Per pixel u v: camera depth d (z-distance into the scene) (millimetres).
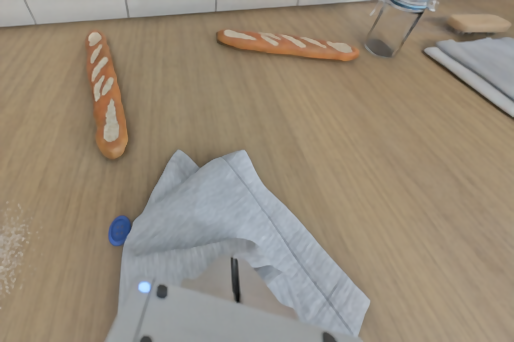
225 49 431
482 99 338
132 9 504
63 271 201
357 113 322
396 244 213
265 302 118
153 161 273
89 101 342
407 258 206
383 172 262
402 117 316
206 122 313
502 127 303
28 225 226
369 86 359
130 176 261
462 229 221
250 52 424
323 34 465
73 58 415
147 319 96
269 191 243
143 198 244
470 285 192
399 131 300
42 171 266
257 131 302
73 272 200
